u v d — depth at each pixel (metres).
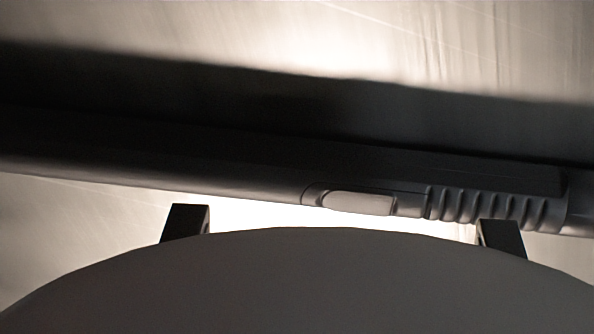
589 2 0.110
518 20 0.113
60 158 0.129
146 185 0.132
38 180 0.150
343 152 0.131
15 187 0.152
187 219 0.104
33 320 0.070
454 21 0.114
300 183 0.129
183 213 0.105
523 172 0.131
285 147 0.131
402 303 0.064
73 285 0.073
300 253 0.070
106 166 0.130
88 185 0.150
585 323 0.067
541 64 0.119
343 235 0.073
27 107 0.132
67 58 0.126
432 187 0.129
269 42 0.120
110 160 0.129
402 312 0.063
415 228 0.151
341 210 0.133
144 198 0.151
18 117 0.131
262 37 0.120
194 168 0.129
